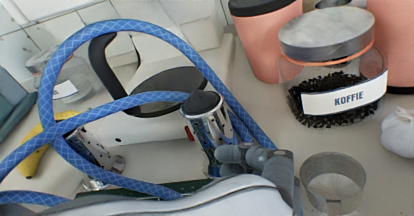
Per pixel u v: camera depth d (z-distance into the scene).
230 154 0.153
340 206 0.201
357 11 0.263
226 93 0.329
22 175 0.393
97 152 0.326
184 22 0.439
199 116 0.244
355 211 0.225
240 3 0.347
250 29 0.336
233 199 0.084
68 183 0.370
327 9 0.287
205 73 0.327
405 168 0.239
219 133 0.260
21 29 0.626
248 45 0.360
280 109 0.352
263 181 0.093
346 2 0.346
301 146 0.294
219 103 0.251
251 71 0.446
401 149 0.229
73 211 0.072
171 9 0.426
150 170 0.340
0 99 0.546
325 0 0.358
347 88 0.252
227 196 0.085
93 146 0.321
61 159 0.421
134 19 0.283
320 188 0.249
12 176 0.427
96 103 0.536
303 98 0.269
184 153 0.344
